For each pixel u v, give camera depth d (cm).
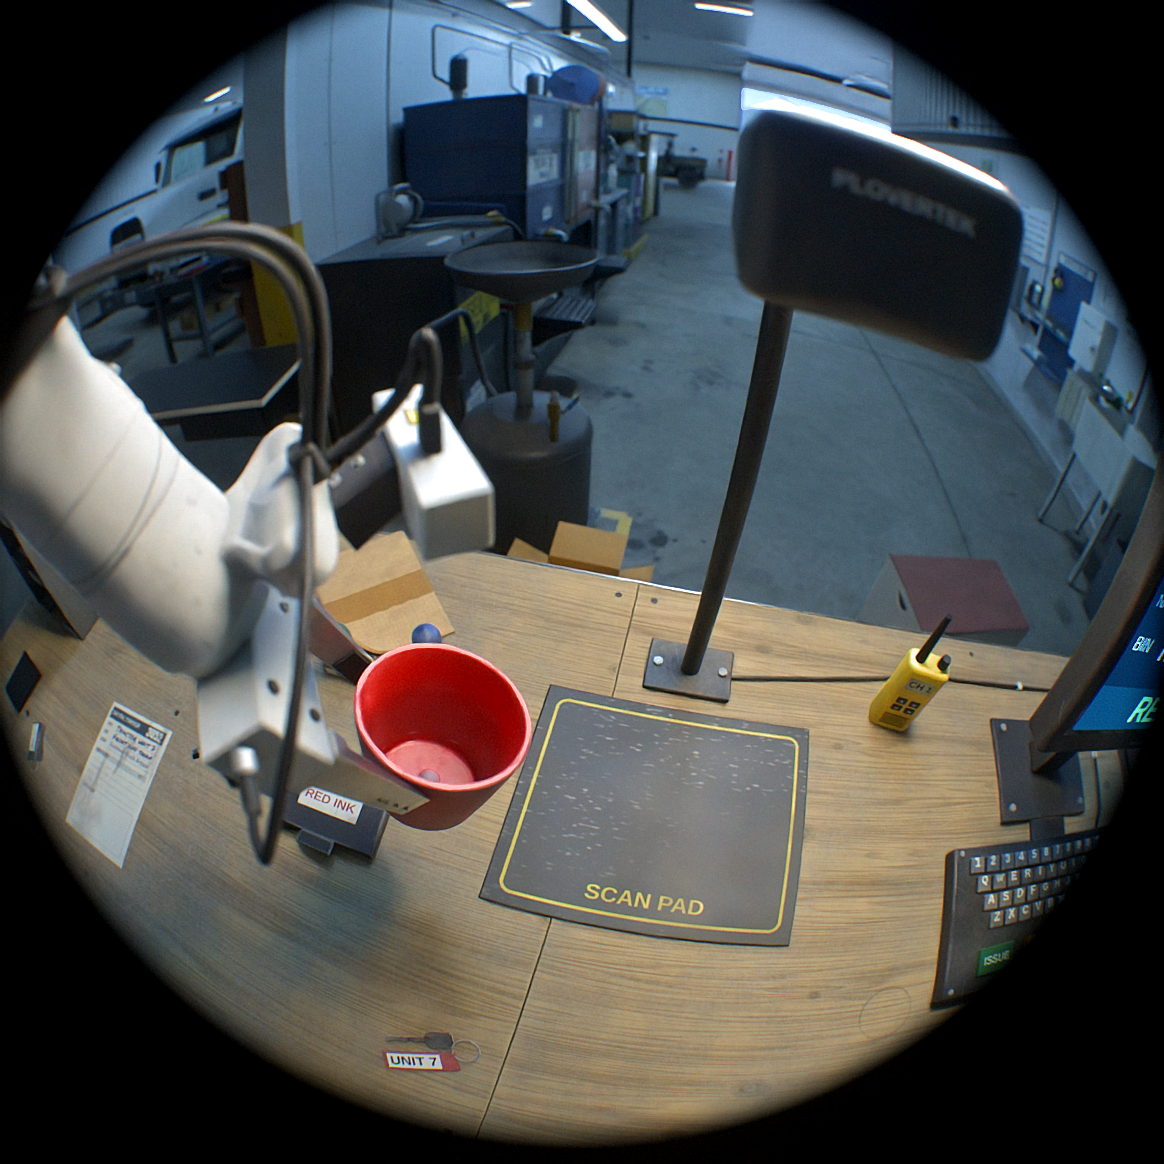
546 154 231.4
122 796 43.3
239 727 15.9
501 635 66.8
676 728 57.5
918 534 229.0
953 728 55.3
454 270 126.2
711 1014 34.0
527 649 65.4
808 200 11.0
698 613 55.6
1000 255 9.8
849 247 11.6
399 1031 31.5
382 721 34.7
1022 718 54.6
